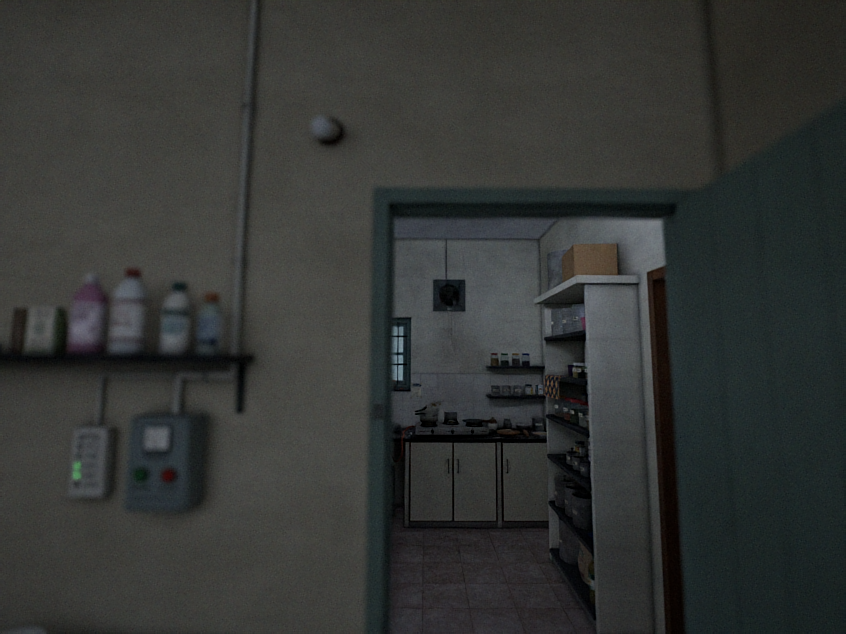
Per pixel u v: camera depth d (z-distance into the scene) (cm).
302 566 116.9
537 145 130.9
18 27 135.1
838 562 76.1
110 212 128.2
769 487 91.9
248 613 115.5
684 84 133.3
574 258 276.6
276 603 115.8
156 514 118.3
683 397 127.6
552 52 134.5
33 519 118.1
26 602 115.6
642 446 252.0
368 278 126.1
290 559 117.1
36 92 132.6
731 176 103.9
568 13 136.0
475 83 133.2
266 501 118.8
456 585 296.2
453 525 399.5
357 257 126.8
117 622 115.1
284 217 128.1
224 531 117.9
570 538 308.5
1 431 120.8
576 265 276.0
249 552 117.3
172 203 128.6
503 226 445.3
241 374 122.3
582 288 280.6
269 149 130.6
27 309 114.4
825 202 79.2
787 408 87.4
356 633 115.0
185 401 121.9
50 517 118.2
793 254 86.2
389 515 121.6
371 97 132.6
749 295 98.0
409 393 470.2
